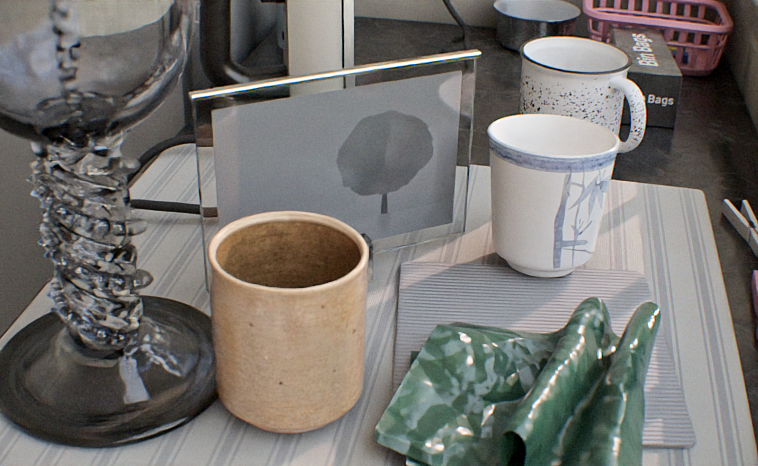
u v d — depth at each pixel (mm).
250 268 496
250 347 445
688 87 948
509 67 976
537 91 771
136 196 690
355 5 1110
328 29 796
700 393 511
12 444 460
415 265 614
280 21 1135
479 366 497
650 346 494
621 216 683
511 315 569
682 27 938
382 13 1109
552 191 563
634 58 864
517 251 590
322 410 465
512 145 618
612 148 567
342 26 805
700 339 554
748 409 502
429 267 613
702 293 597
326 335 445
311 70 811
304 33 799
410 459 455
